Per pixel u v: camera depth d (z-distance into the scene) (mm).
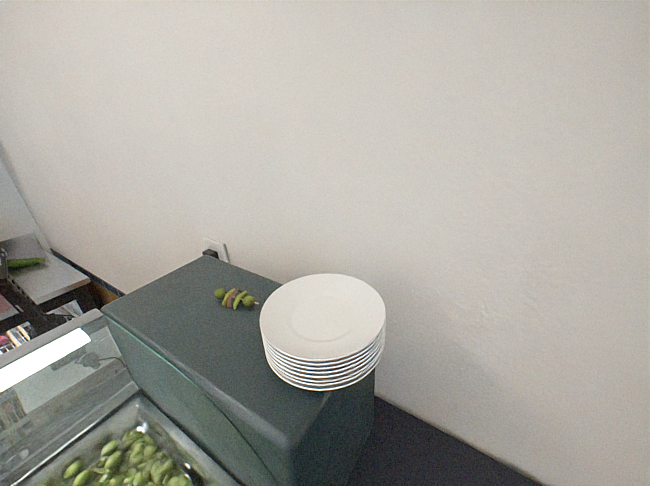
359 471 467
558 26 256
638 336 315
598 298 320
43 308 1287
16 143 1235
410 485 449
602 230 295
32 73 872
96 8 588
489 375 434
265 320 331
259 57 428
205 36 467
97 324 420
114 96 684
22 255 1603
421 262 420
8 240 1556
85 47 665
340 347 295
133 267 1089
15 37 839
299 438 275
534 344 379
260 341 378
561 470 434
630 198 275
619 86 251
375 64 346
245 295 467
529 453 452
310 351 291
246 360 351
